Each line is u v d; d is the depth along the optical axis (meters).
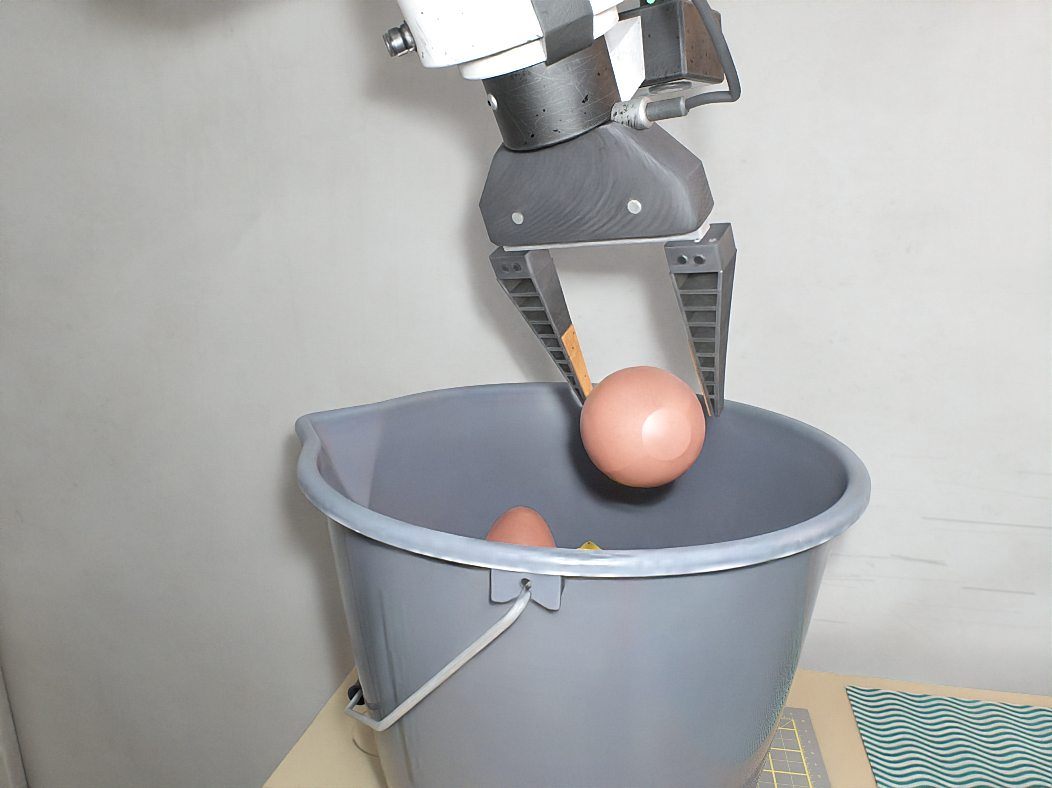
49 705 0.945
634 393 0.321
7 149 0.764
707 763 0.321
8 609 0.922
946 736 0.555
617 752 0.303
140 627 0.873
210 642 0.852
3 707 0.951
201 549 0.824
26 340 0.815
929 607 0.652
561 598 0.276
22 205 0.775
